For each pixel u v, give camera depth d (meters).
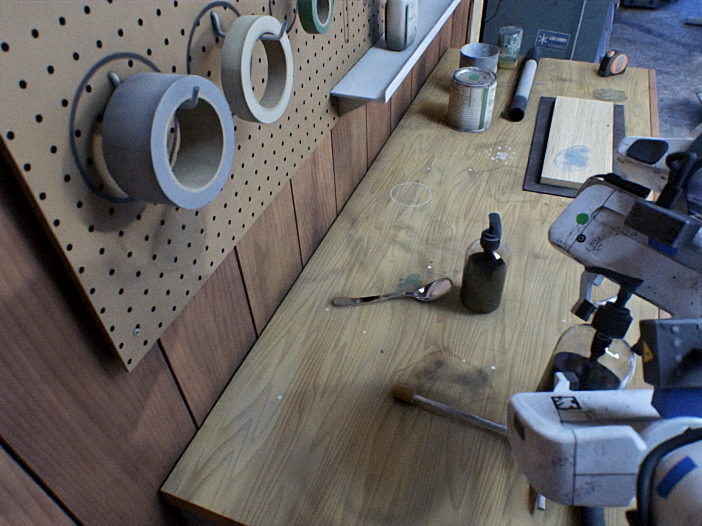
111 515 0.607
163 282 0.559
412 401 0.757
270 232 0.828
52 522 0.521
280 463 0.706
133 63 0.454
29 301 0.440
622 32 4.180
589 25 2.089
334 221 1.092
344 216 1.095
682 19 4.345
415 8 0.953
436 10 1.131
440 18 1.054
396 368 0.812
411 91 1.441
